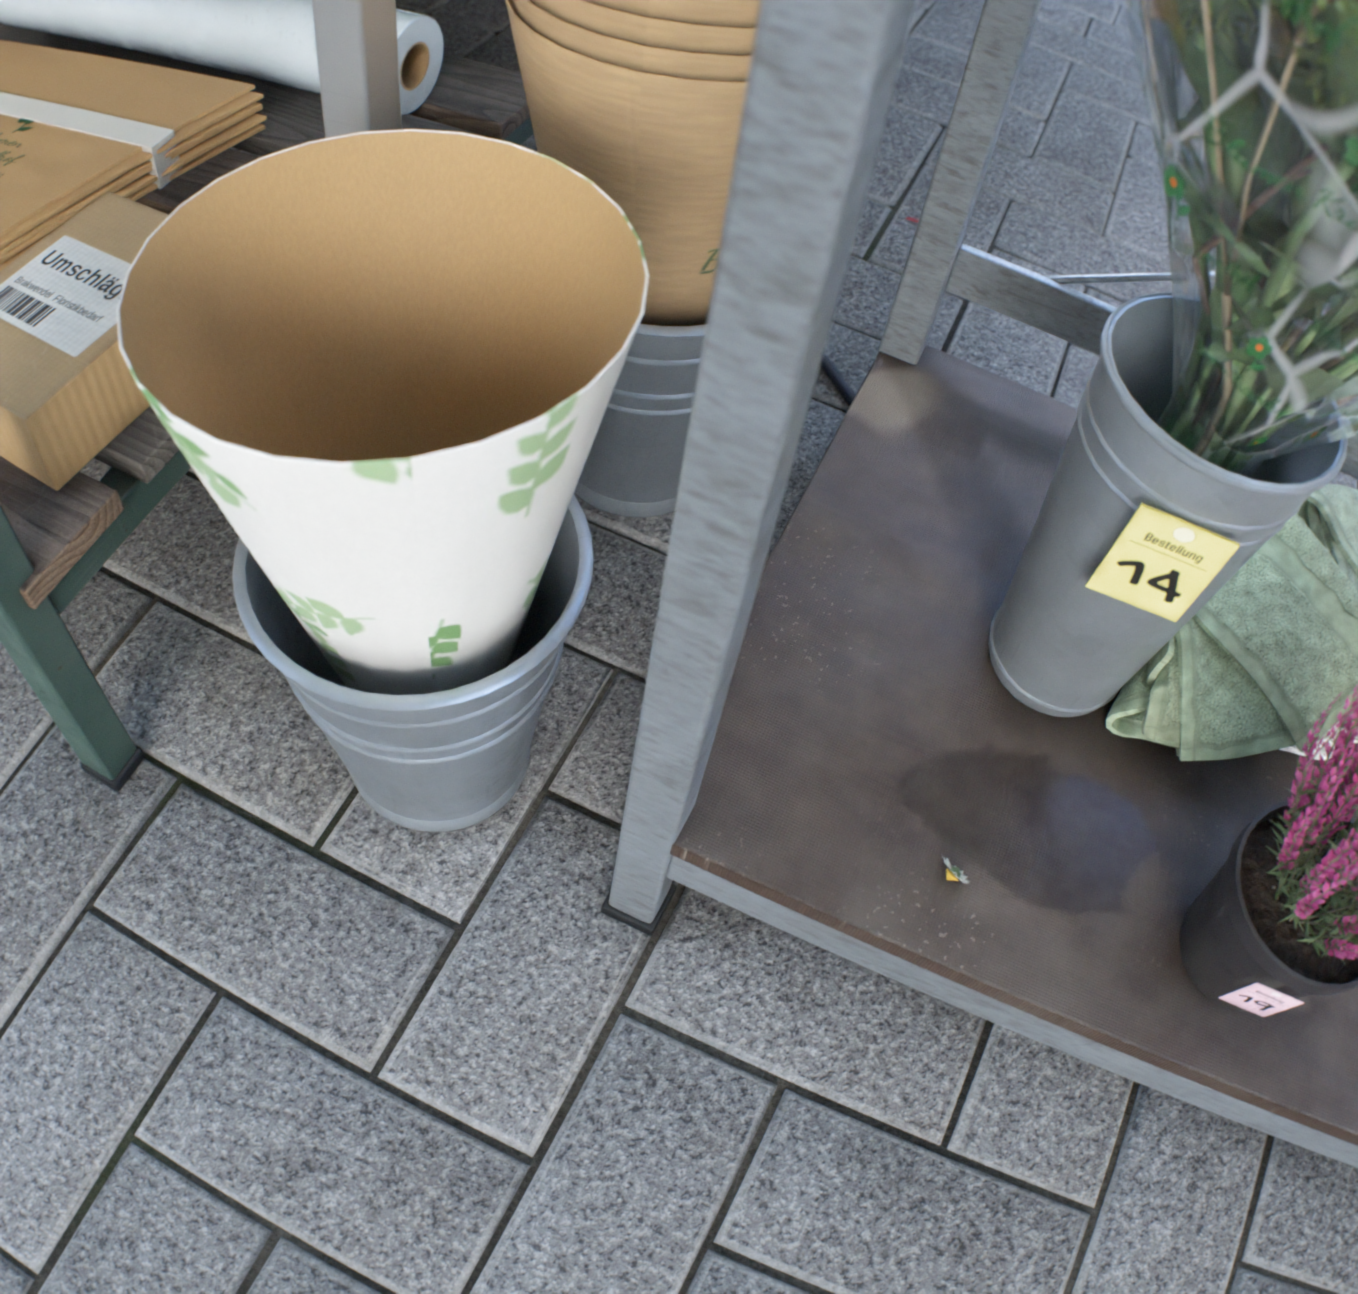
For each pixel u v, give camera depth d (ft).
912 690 2.170
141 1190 1.941
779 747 2.080
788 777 2.048
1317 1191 2.094
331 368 1.851
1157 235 3.941
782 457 1.168
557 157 2.054
